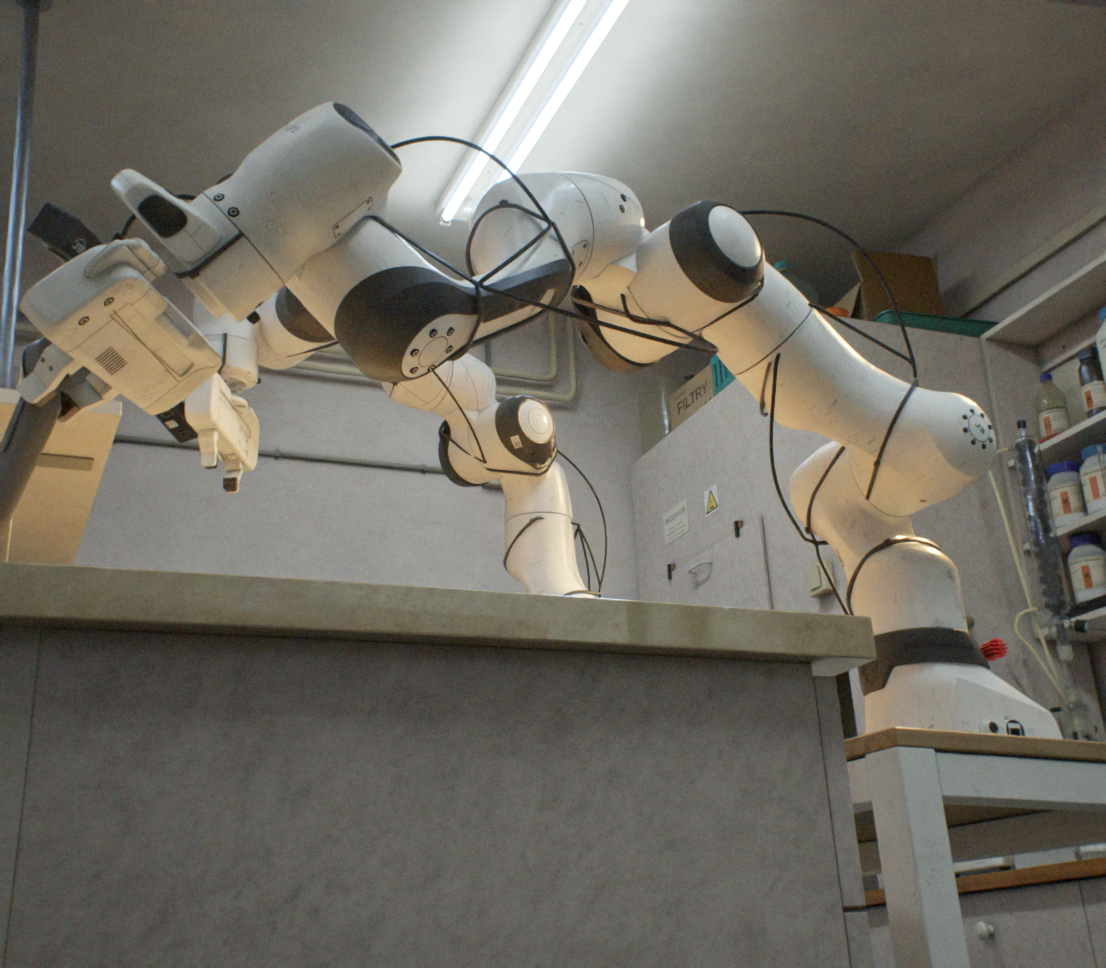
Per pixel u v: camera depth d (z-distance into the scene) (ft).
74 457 5.658
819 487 5.035
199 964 2.387
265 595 2.581
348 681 2.654
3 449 3.329
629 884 2.737
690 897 2.779
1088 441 12.302
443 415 7.161
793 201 14.378
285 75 12.074
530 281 3.899
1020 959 9.633
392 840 2.583
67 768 2.411
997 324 13.523
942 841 3.639
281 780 2.542
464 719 2.719
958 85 12.750
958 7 11.768
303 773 2.562
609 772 2.802
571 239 4.170
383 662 2.694
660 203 14.260
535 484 7.208
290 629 2.585
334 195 3.407
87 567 2.475
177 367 3.627
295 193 3.370
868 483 4.863
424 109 12.596
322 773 2.575
